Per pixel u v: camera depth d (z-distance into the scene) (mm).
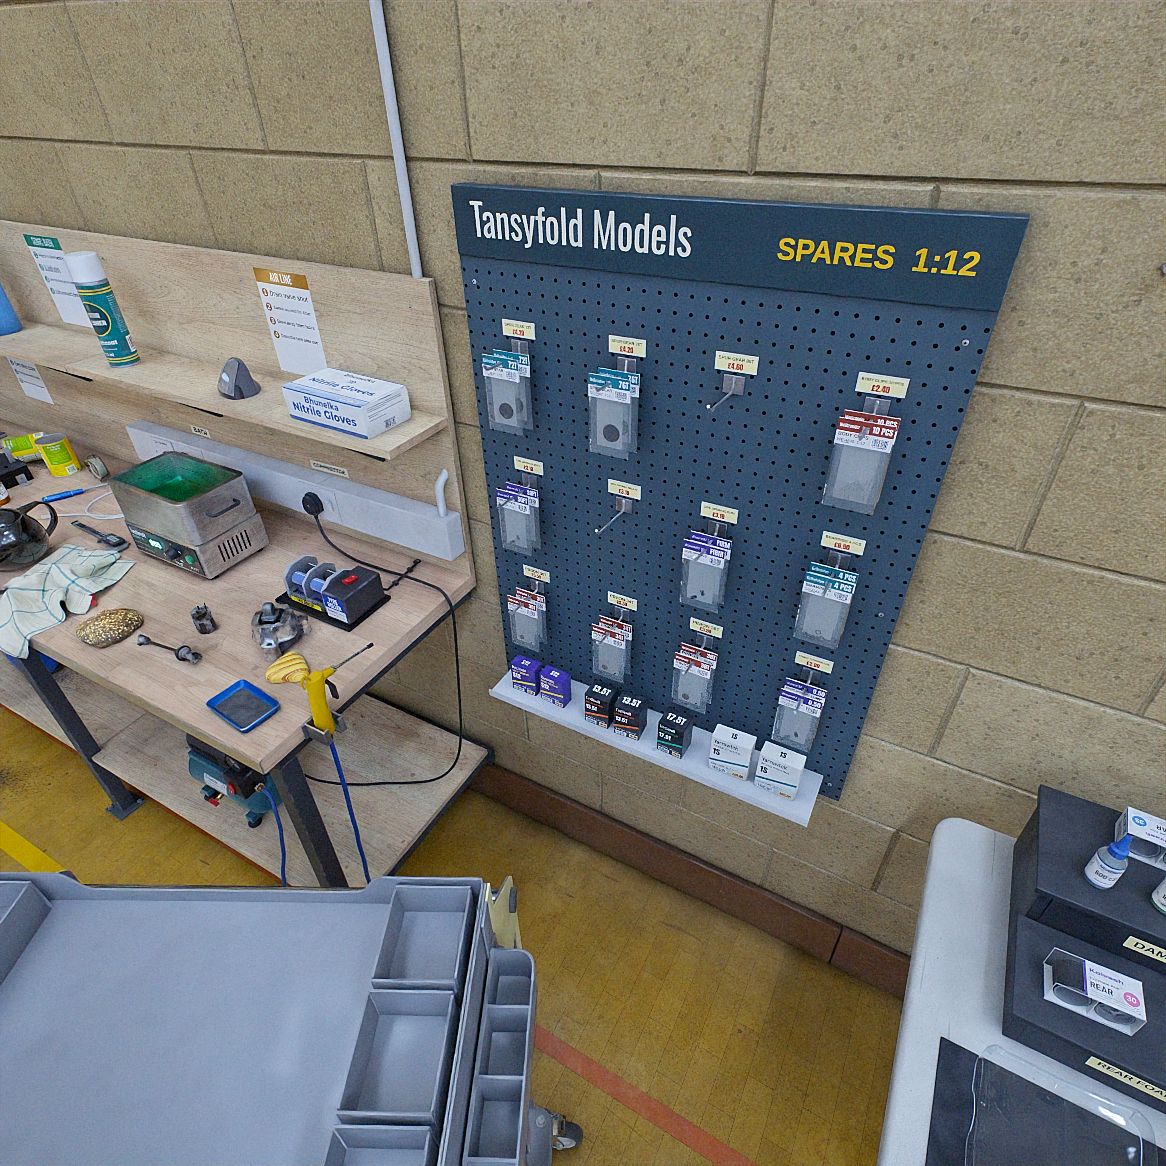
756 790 1356
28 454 2084
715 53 857
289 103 1190
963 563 1043
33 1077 723
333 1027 752
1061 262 802
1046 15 707
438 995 726
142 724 2077
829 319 928
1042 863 975
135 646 1428
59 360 1679
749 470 1104
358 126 1149
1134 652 993
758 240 916
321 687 1212
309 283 1359
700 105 894
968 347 868
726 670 1358
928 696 1197
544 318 1139
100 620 1433
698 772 1393
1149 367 815
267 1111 694
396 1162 656
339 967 801
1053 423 890
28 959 818
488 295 1168
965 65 754
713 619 1305
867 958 1636
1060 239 792
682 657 1309
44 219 1703
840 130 836
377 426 1298
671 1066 1559
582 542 1364
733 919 1820
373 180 1190
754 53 838
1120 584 953
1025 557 996
